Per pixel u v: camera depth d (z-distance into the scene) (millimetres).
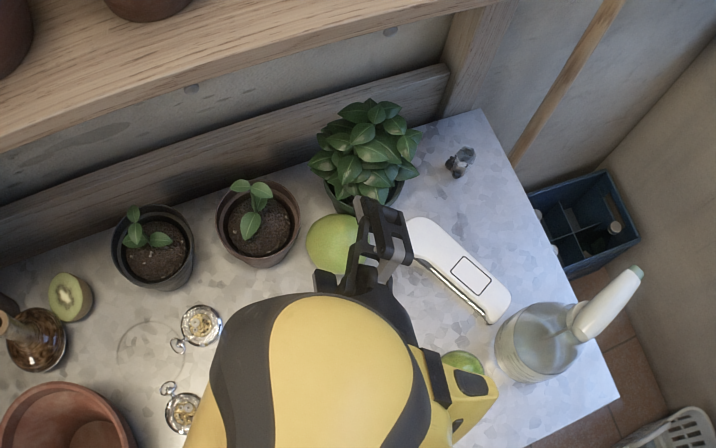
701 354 1318
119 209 699
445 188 749
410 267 711
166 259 626
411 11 335
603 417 1505
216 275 690
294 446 210
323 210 727
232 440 214
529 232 737
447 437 360
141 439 619
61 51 305
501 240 731
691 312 1319
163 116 625
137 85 302
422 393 258
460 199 745
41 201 616
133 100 311
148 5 297
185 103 620
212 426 246
